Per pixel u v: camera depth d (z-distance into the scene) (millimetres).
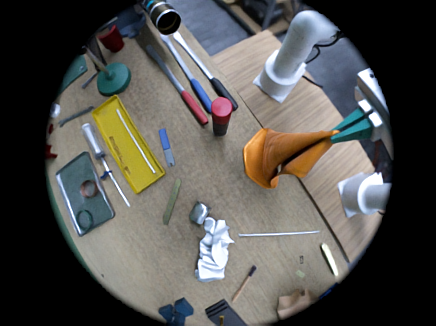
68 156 427
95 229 399
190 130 445
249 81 548
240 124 450
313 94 547
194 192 420
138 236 400
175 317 334
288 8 1458
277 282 388
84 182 404
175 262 392
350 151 519
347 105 1444
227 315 350
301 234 408
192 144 439
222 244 362
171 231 404
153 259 392
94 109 450
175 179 424
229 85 467
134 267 387
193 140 441
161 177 420
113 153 421
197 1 1611
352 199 443
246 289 384
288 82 469
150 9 315
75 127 441
